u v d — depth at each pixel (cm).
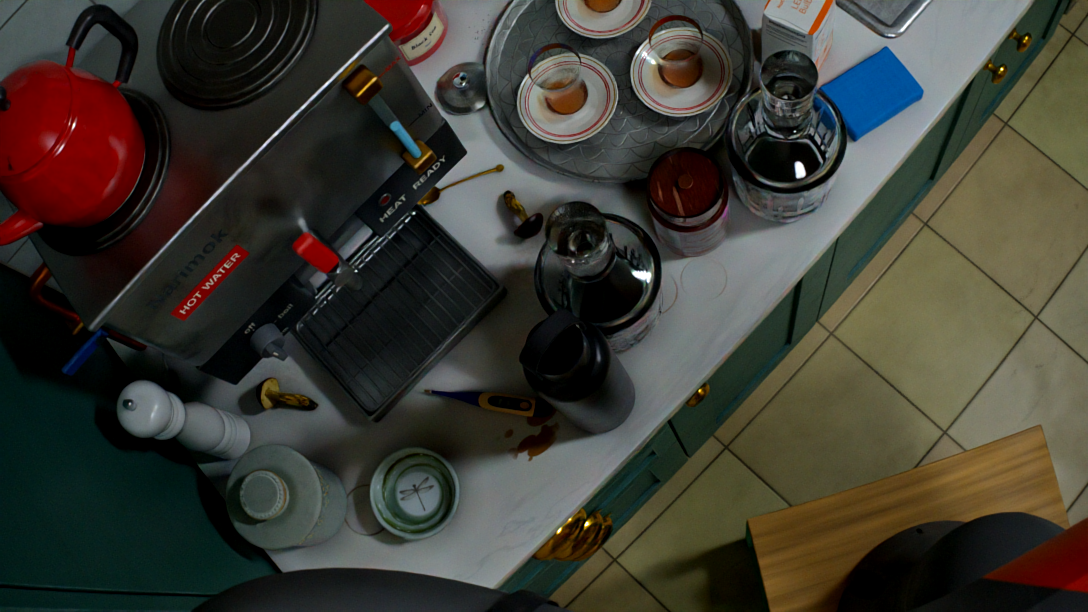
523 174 108.4
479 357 102.1
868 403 177.7
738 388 157.2
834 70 104.9
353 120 81.9
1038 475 99.2
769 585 102.1
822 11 94.7
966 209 186.1
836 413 178.4
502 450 98.1
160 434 89.8
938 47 103.1
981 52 101.8
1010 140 188.8
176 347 84.0
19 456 71.1
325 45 76.9
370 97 77.6
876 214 145.5
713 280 99.7
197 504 96.5
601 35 109.8
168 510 88.8
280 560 98.6
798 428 179.1
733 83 106.7
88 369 101.1
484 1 117.6
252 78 76.5
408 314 105.0
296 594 35.3
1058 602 26.6
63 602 59.5
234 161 75.0
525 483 96.4
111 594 66.2
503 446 98.3
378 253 108.3
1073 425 166.4
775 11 95.8
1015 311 176.8
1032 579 28.3
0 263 101.7
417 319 104.6
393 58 80.3
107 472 83.9
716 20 109.8
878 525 101.7
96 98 70.2
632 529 179.1
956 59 102.2
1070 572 27.4
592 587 176.7
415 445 100.2
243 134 75.7
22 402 79.7
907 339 180.1
